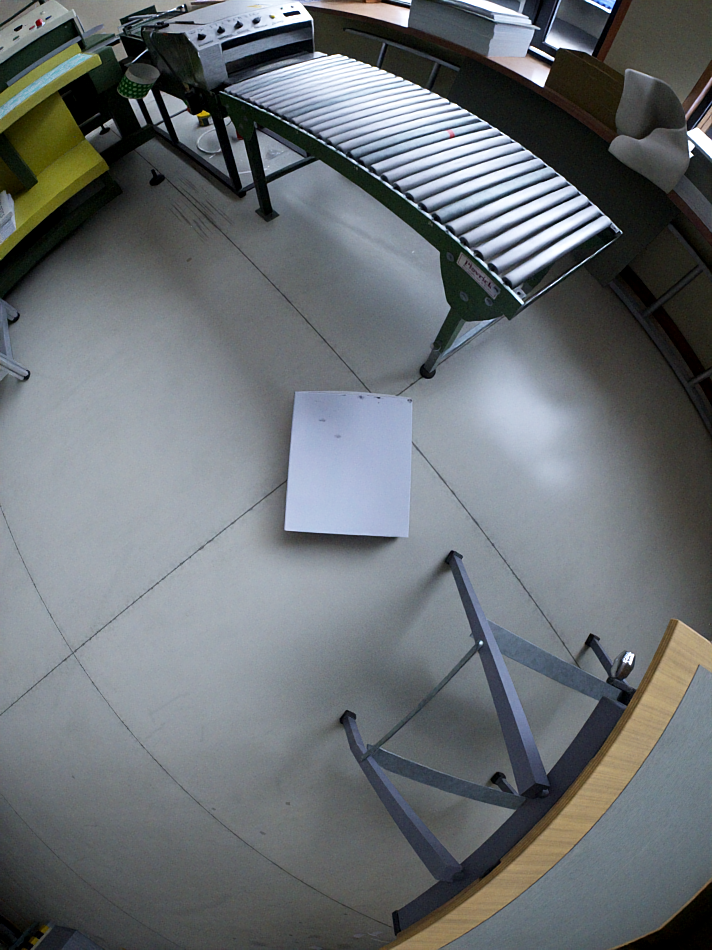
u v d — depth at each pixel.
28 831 0.779
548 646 0.971
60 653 0.962
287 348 1.107
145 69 0.699
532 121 0.880
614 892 0.145
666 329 1.121
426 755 0.924
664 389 1.096
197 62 0.574
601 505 1.034
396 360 1.100
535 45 0.629
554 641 0.973
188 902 0.769
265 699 0.956
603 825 0.174
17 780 0.845
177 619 0.989
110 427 1.074
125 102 0.971
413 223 0.623
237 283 1.145
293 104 0.636
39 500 1.039
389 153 0.602
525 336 1.116
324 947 0.716
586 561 1.009
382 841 0.864
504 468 1.052
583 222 0.589
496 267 0.554
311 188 1.215
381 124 0.619
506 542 1.021
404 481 0.953
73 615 0.984
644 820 0.169
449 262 0.633
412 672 0.968
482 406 1.079
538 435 1.067
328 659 0.975
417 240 1.172
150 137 1.212
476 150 0.616
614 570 1.002
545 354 1.107
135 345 1.116
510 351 1.107
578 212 0.591
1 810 0.787
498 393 1.086
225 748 0.927
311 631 0.987
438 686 0.600
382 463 0.960
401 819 0.390
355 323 1.119
